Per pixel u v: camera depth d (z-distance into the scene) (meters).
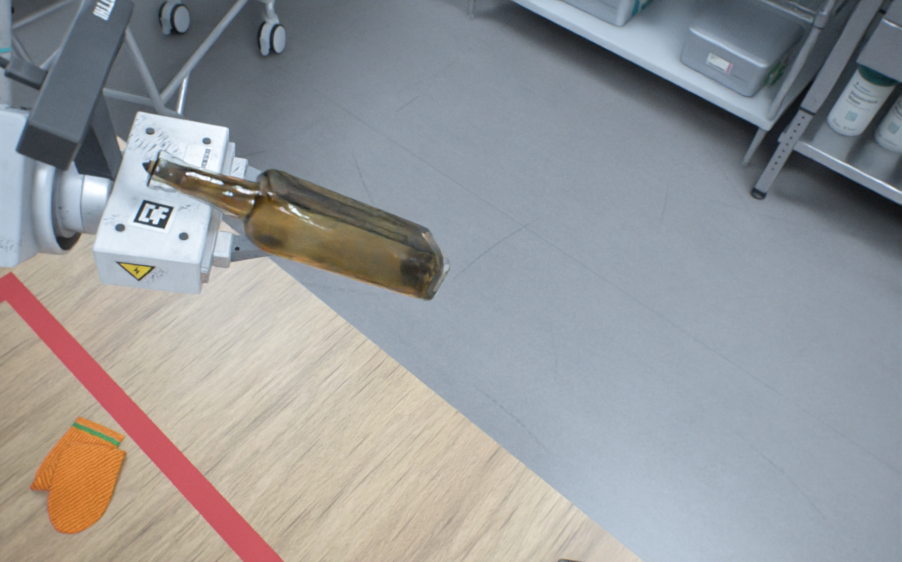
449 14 2.570
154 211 0.449
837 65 1.656
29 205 0.416
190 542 0.788
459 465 0.851
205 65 2.350
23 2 2.419
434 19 2.549
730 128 2.260
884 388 1.723
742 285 1.892
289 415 0.882
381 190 2.047
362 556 0.786
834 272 1.930
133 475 0.830
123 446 0.851
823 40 2.230
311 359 0.929
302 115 2.223
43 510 0.803
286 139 2.157
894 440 1.643
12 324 0.944
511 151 2.161
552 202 2.043
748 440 1.629
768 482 1.572
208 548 0.785
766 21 2.051
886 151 1.865
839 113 1.867
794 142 1.874
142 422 0.869
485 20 2.557
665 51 2.165
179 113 1.936
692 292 1.872
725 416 1.663
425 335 1.764
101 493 0.809
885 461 1.612
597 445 1.609
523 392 1.680
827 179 2.140
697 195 2.081
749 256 1.952
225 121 2.194
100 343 0.932
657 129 2.245
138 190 0.455
